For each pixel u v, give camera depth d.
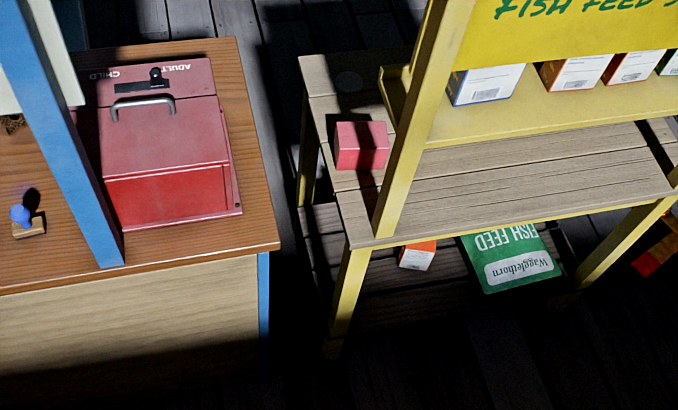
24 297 1.054
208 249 1.083
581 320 2.005
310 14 2.638
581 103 1.023
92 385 1.494
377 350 1.887
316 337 1.891
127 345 1.334
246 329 1.419
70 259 1.050
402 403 1.811
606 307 2.038
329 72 1.412
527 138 1.364
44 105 0.703
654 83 1.066
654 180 1.336
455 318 1.969
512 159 1.329
